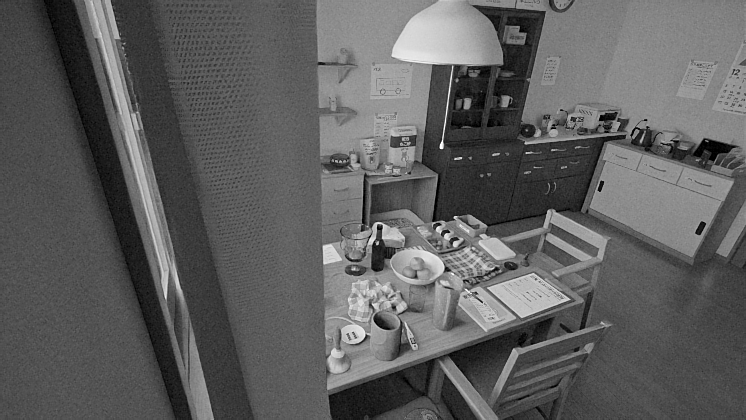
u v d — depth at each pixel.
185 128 0.137
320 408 0.227
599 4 3.410
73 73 0.191
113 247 0.221
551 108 3.737
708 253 3.151
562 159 3.513
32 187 0.136
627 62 3.647
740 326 2.477
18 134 0.132
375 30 2.689
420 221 3.315
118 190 0.223
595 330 1.267
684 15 3.171
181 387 0.306
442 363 1.297
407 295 1.527
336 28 2.575
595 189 3.802
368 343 1.287
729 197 2.836
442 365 1.292
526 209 3.620
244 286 0.170
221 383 0.246
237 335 0.182
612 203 3.661
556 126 3.789
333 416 1.777
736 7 2.863
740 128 2.946
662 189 3.217
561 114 3.831
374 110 2.961
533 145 3.273
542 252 2.246
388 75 2.878
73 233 0.166
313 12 0.186
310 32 0.183
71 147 0.180
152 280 0.256
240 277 0.168
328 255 1.755
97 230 0.198
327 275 1.621
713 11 2.992
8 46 0.135
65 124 0.177
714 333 2.406
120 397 0.192
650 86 3.491
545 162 3.434
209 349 0.230
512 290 1.582
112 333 0.195
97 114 0.202
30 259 0.126
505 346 1.648
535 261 2.125
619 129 3.707
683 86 3.251
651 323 2.463
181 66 0.128
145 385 0.242
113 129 0.214
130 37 0.150
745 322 2.515
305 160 0.206
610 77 3.819
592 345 1.342
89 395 0.155
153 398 0.256
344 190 2.714
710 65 3.059
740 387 2.037
